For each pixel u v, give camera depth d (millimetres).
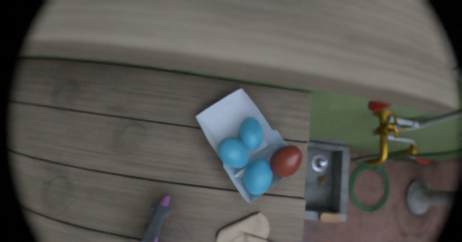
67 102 464
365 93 112
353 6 109
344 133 963
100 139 455
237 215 449
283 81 113
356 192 1351
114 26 94
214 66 105
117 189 437
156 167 454
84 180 433
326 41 102
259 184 398
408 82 103
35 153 432
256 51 97
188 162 463
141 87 488
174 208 441
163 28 96
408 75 104
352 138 1048
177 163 460
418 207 1310
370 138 995
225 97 460
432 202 1203
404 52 107
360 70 101
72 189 427
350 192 1333
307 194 1266
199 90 499
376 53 104
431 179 1424
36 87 463
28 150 431
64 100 464
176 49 95
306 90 544
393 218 1336
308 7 106
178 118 481
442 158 1326
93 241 409
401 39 108
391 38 108
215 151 432
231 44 97
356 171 1364
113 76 487
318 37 102
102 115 467
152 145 463
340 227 1295
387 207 1348
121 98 478
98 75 484
